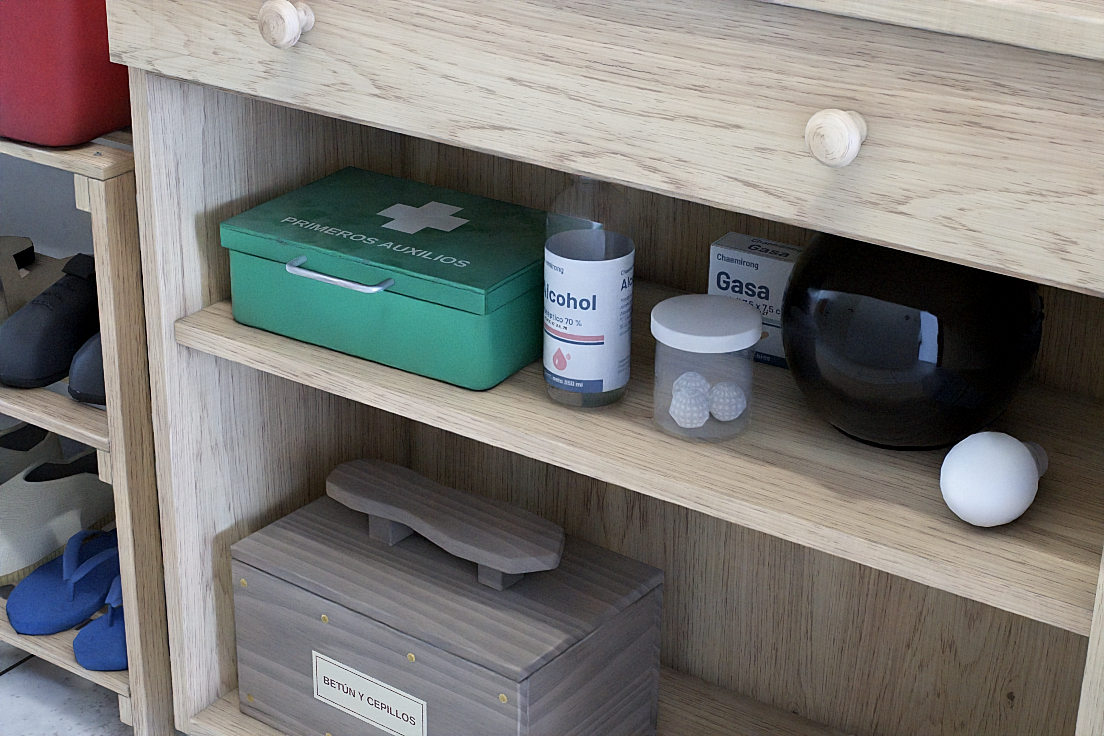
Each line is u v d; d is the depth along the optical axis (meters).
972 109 1.098
